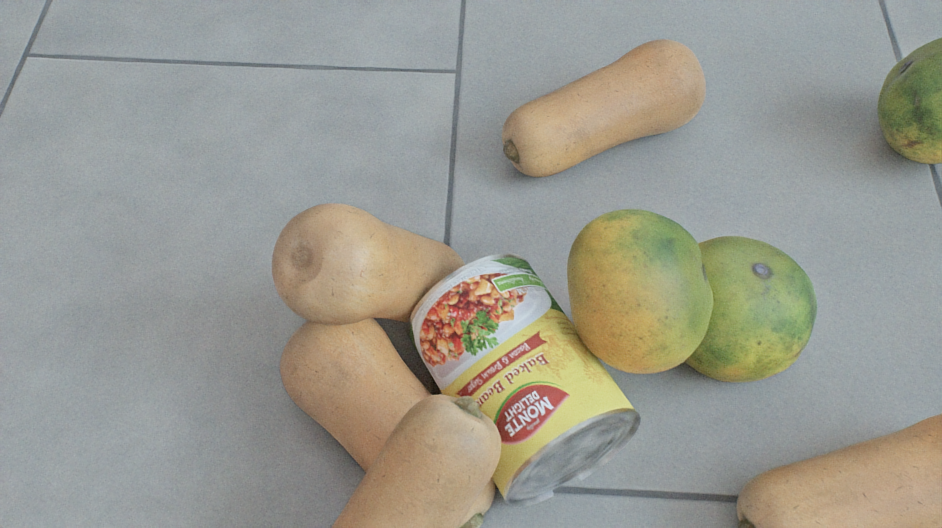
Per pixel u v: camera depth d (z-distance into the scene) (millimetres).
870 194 570
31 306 528
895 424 484
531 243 551
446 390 448
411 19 666
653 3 673
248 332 517
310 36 656
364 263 406
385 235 423
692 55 565
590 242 421
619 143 572
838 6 668
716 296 457
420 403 389
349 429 441
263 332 517
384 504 374
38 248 551
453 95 622
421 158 590
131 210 567
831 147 592
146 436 482
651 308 404
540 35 655
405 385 446
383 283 417
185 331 518
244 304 528
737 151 591
